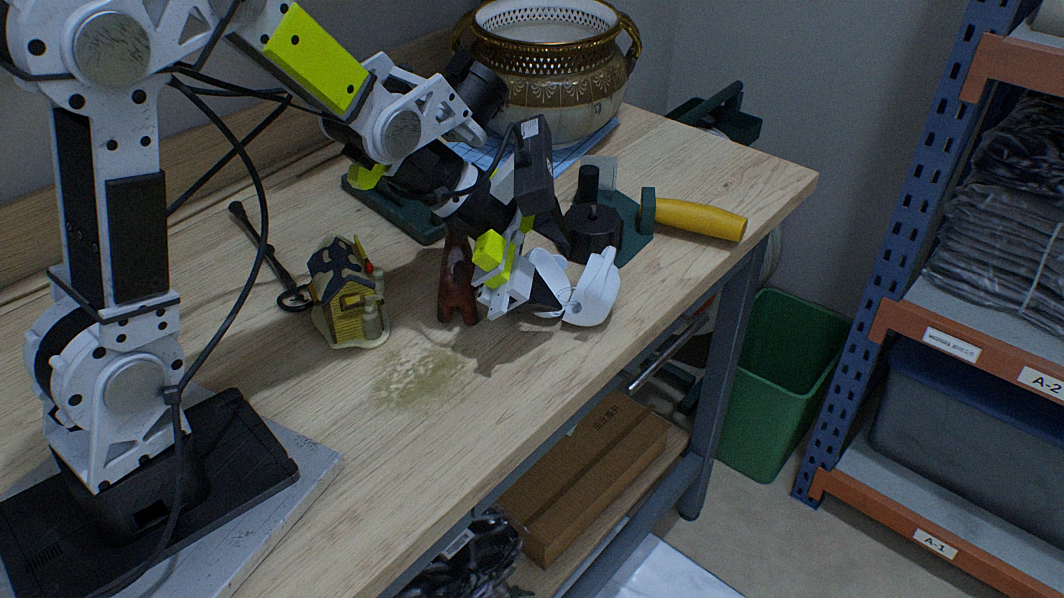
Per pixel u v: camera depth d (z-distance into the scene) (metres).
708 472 1.479
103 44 0.422
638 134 1.150
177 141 0.960
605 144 1.127
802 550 1.509
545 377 0.764
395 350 0.794
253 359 0.785
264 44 0.508
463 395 0.746
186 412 0.693
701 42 1.825
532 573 1.233
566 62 0.995
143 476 0.565
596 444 1.340
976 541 1.388
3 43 0.416
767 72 1.751
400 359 0.784
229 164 1.030
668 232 0.955
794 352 1.692
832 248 1.857
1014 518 1.402
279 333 0.815
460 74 0.696
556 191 1.029
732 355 1.264
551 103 1.006
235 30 0.482
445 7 1.257
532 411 0.730
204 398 0.720
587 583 1.239
